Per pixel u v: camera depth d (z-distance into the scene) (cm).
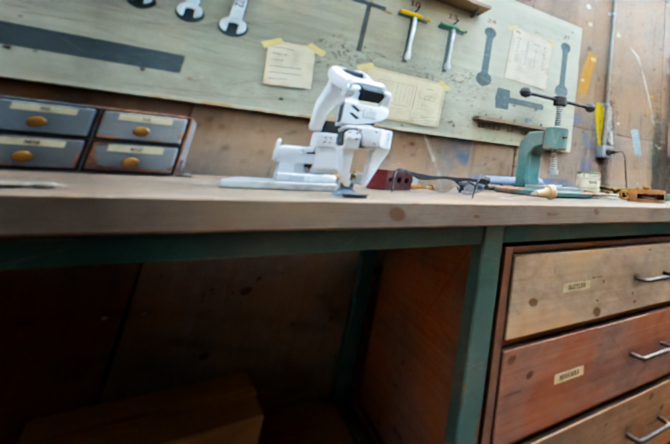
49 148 68.6
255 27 106.9
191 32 98.3
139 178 67.5
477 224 63.0
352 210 51.5
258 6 107.9
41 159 67.9
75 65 85.4
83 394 82.7
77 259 38.4
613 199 122.2
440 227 62.4
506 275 69.3
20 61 80.7
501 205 66.2
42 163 67.9
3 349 77.0
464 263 79.1
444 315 80.4
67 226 36.1
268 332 103.5
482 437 63.3
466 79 147.1
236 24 104.3
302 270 109.8
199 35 99.2
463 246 80.9
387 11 130.6
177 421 70.1
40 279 80.8
